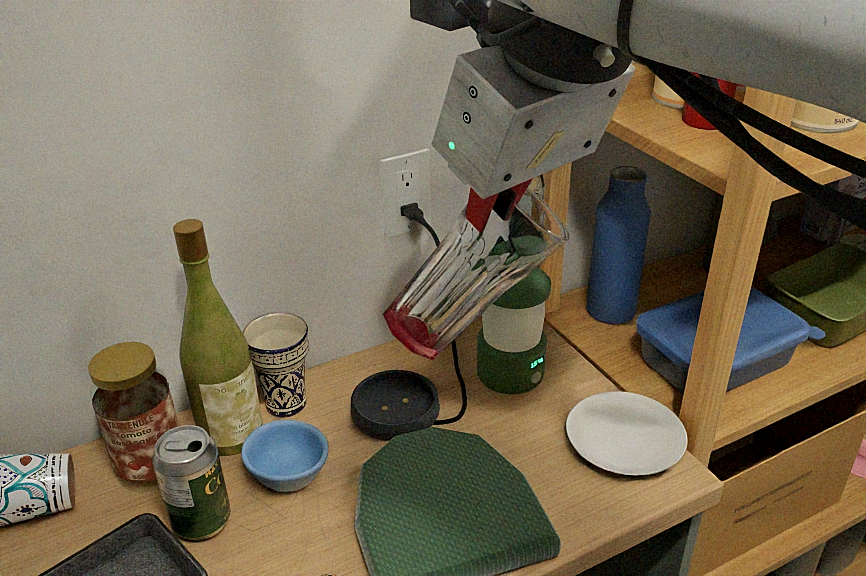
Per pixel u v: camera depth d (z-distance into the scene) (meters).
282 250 1.053
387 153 1.057
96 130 0.870
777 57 0.307
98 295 0.963
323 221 1.061
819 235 1.445
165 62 0.869
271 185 1.000
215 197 0.973
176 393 1.083
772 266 1.381
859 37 0.287
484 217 0.660
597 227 1.189
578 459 0.997
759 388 1.129
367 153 1.042
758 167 0.816
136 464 0.933
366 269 1.133
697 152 0.911
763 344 1.098
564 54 0.505
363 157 1.043
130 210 0.931
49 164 0.864
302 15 0.915
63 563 0.843
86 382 1.012
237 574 0.868
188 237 0.862
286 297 1.092
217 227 0.993
